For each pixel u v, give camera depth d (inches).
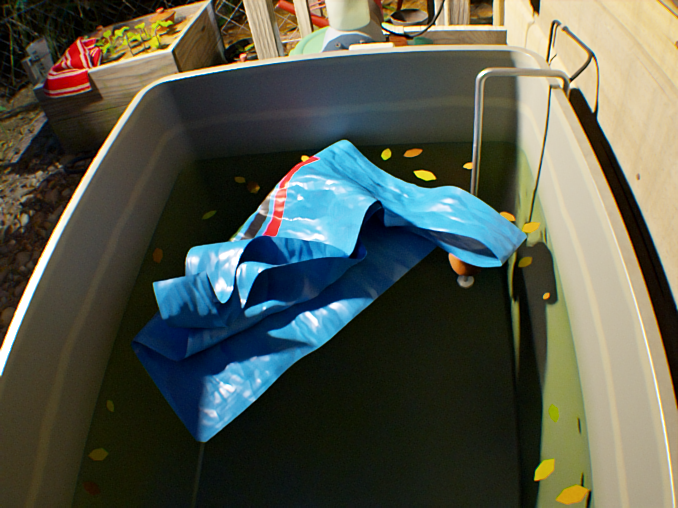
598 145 16.80
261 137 23.17
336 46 24.15
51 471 12.76
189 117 22.35
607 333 11.97
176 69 48.82
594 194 12.83
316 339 16.72
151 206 21.26
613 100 14.65
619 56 13.42
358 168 21.63
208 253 17.70
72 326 15.15
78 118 54.22
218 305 17.08
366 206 16.97
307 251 17.91
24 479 11.36
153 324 16.79
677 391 10.58
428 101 20.84
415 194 20.25
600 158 16.63
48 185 56.91
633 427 9.66
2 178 59.39
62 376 14.28
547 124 17.20
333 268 17.21
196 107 21.87
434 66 19.39
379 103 21.18
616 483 10.13
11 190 57.68
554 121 16.22
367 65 19.67
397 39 24.89
